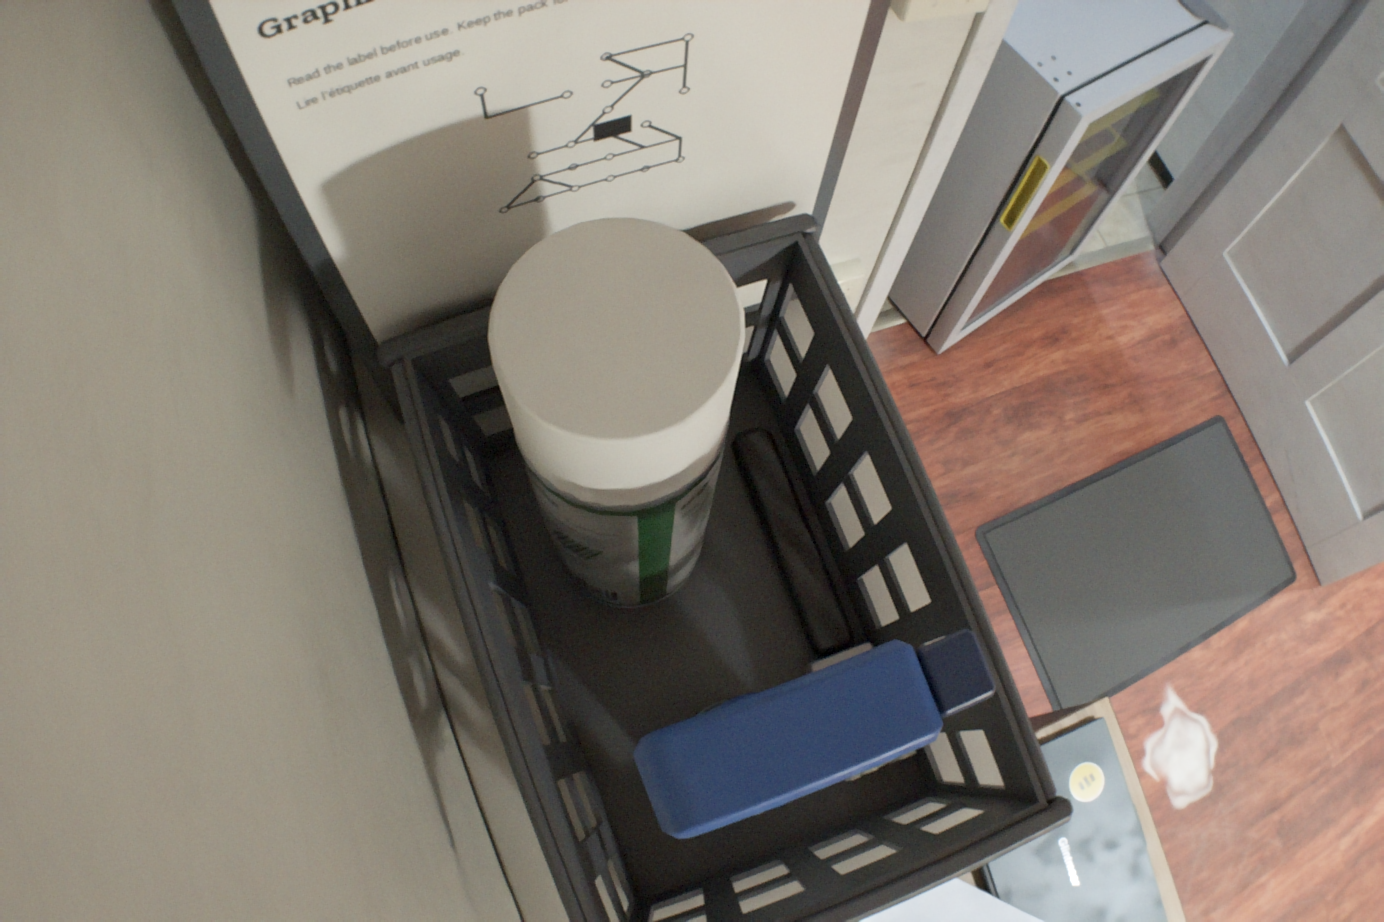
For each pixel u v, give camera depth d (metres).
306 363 0.324
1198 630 1.910
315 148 0.234
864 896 0.278
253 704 0.167
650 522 0.273
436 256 0.306
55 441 0.115
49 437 0.113
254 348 0.254
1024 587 1.921
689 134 0.295
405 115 0.238
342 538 0.299
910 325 2.104
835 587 0.398
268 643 0.189
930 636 0.337
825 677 0.217
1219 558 1.967
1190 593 1.937
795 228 0.351
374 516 0.372
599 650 0.384
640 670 0.382
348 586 0.285
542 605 0.388
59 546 0.108
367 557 0.331
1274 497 2.032
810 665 0.377
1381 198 1.436
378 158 0.249
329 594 0.258
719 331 0.221
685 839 0.362
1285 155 1.637
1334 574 1.901
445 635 0.386
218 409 0.204
